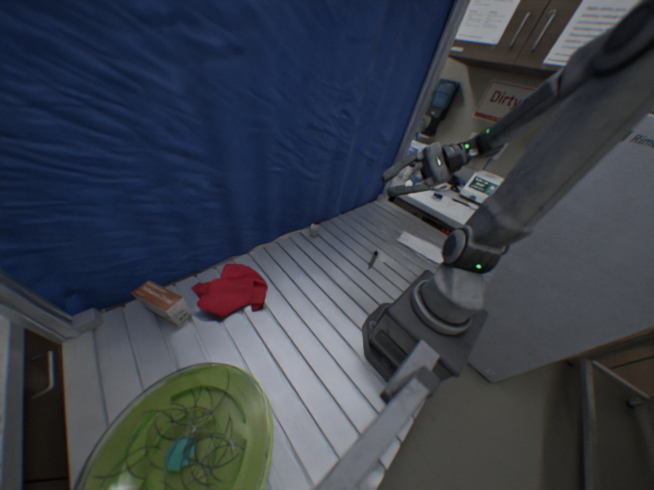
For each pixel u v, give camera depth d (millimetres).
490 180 1273
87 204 388
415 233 1036
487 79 1297
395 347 448
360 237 937
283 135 585
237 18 379
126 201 429
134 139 383
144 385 442
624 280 747
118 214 433
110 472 273
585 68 235
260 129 526
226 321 561
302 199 796
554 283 897
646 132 603
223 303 563
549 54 864
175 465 295
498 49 963
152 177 436
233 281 643
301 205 814
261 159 578
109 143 363
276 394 460
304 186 761
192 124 431
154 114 378
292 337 558
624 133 210
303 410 448
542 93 284
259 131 528
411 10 627
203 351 509
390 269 815
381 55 651
